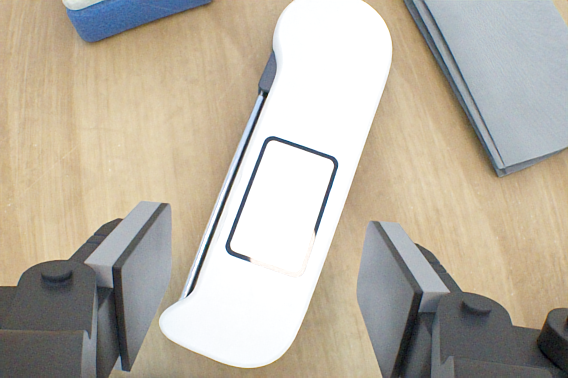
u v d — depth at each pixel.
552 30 0.183
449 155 0.174
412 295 0.067
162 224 0.092
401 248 0.084
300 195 0.146
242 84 0.176
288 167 0.148
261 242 0.141
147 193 0.162
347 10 0.167
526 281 0.163
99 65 0.175
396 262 0.078
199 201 0.163
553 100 0.171
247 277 0.138
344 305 0.156
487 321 0.056
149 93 0.173
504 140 0.164
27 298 0.050
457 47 0.171
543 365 0.053
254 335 0.134
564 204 0.173
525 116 0.168
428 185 0.170
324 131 0.152
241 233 0.142
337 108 0.155
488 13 0.179
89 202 0.160
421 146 0.175
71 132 0.166
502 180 0.173
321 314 0.155
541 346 0.056
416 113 0.178
